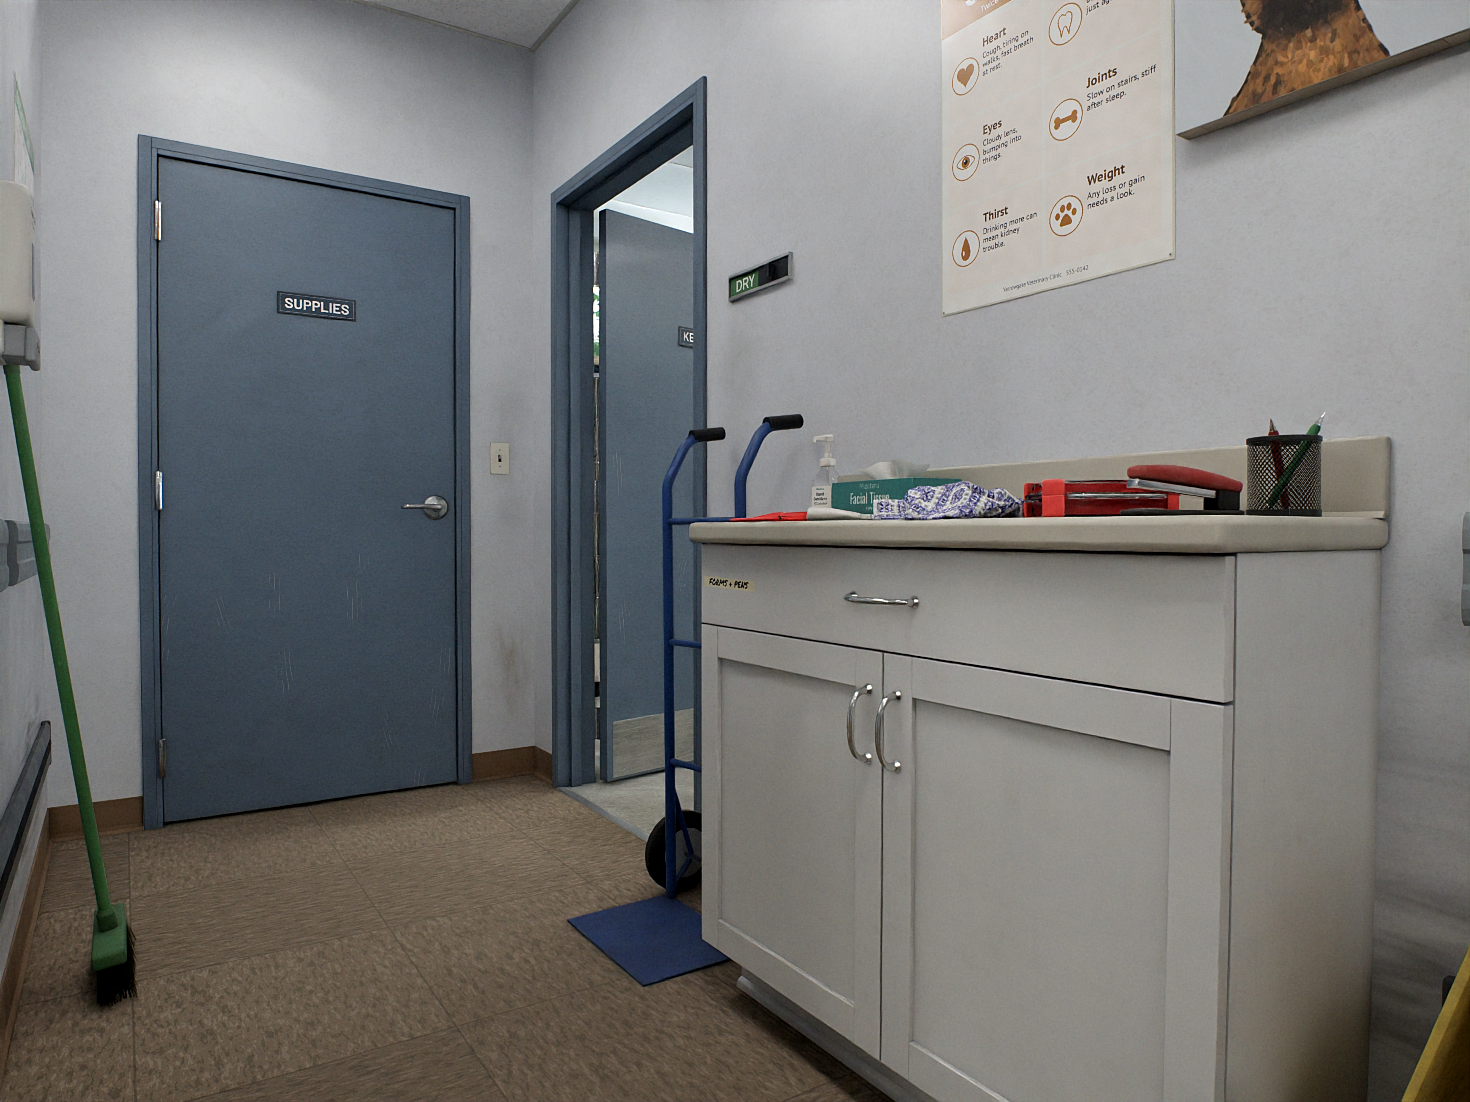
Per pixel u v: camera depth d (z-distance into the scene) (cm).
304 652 299.7
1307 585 101.5
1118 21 140.4
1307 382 118.8
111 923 180.4
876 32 185.8
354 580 307.9
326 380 302.1
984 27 162.4
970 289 166.1
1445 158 105.5
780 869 157.0
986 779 119.4
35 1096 143.4
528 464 340.6
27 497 172.7
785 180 211.8
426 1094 146.0
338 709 305.7
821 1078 150.7
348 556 306.7
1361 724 109.5
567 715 324.6
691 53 245.8
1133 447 139.8
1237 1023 95.1
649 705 339.6
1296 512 108.1
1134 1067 101.8
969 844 121.9
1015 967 115.6
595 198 310.9
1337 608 105.5
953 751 124.1
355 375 307.0
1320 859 104.4
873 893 136.4
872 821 136.5
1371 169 112.0
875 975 136.1
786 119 211.2
